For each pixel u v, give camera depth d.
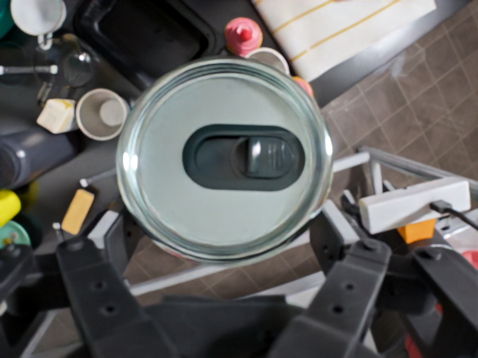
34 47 0.515
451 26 1.502
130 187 0.116
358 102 1.535
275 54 0.492
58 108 0.451
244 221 0.119
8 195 0.516
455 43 1.525
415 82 1.547
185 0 0.530
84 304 0.062
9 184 0.357
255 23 0.554
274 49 0.568
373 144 1.594
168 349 0.050
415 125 1.600
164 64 0.550
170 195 0.121
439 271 0.084
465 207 0.243
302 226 0.112
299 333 0.055
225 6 0.541
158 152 0.123
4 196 0.510
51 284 0.088
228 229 0.118
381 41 0.587
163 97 0.126
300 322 0.057
